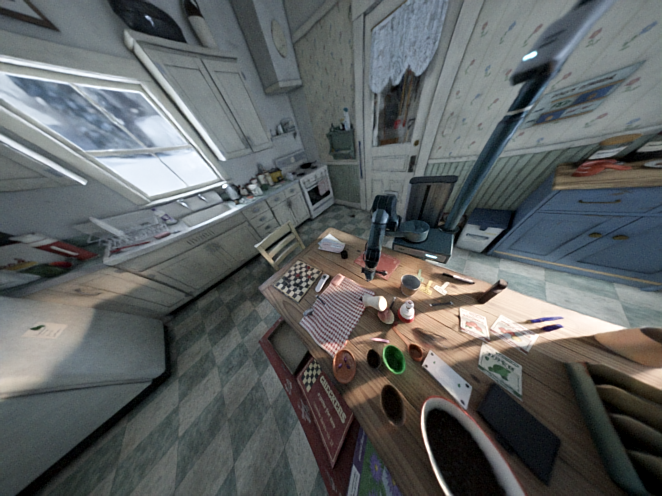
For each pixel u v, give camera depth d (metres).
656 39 1.157
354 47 1.757
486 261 1.727
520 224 1.460
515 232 1.513
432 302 0.814
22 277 1.425
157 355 1.535
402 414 0.549
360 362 0.689
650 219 1.204
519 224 1.463
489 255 1.775
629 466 0.491
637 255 1.322
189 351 1.665
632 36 1.169
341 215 3.082
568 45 0.425
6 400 1.085
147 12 1.555
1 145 1.362
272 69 2.102
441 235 0.819
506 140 0.555
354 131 2.225
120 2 1.515
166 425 1.331
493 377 0.613
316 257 1.247
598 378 0.602
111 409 1.366
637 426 0.510
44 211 1.662
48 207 1.663
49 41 1.534
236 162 2.347
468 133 1.580
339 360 0.703
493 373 0.619
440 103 1.566
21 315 1.293
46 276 1.429
